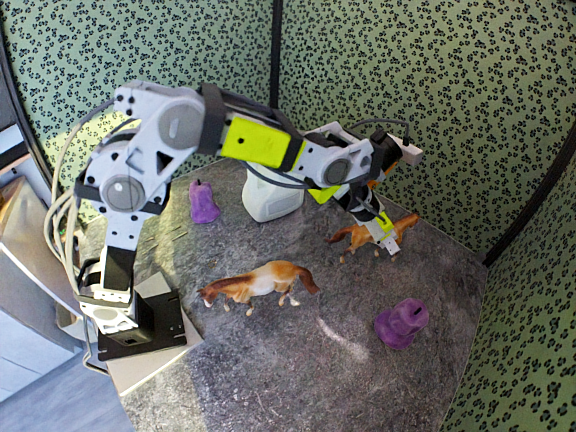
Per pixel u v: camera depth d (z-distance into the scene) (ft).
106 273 0.676
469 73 1.241
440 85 1.487
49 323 2.139
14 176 1.825
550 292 0.665
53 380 2.035
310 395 1.036
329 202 2.403
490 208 1.625
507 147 1.285
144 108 0.443
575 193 0.700
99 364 2.637
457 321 1.366
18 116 0.833
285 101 2.932
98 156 0.454
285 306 1.484
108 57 1.257
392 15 1.394
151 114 0.463
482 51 1.056
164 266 1.633
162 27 1.440
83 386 2.221
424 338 1.289
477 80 1.222
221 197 2.357
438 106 1.604
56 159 1.338
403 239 2.042
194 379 1.039
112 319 0.829
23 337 1.496
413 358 1.185
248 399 0.995
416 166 2.072
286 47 2.406
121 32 1.198
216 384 1.039
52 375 2.095
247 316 1.405
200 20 1.647
